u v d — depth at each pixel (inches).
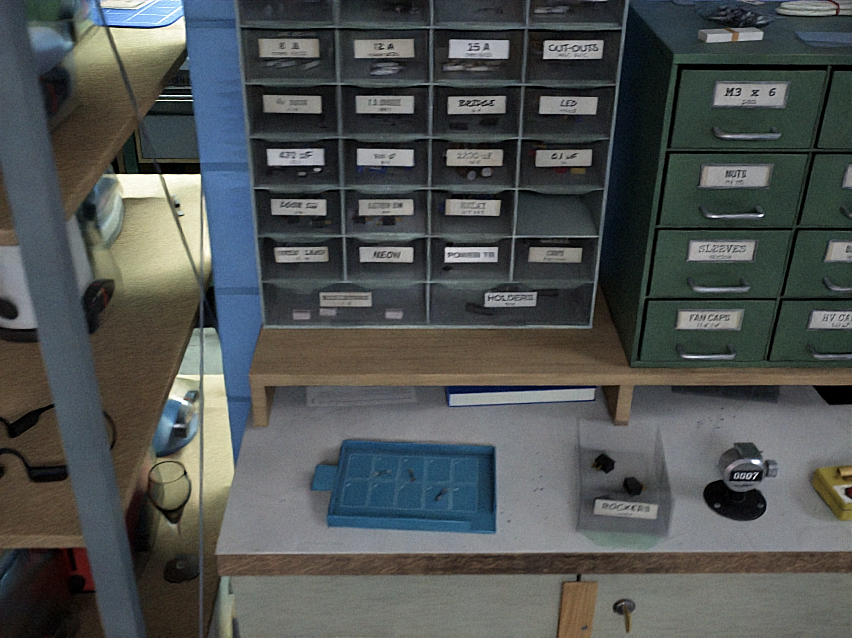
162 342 50.96
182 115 109.49
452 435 48.78
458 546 41.94
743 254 44.96
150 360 49.44
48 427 44.46
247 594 43.08
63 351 33.80
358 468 46.20
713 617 44.33
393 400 51.34
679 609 44.03
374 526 42.76
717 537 42.59
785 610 44.18
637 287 46.57
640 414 50.51
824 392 51.84
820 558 42.10
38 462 42.27
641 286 45.84
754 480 43.33
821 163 42.78
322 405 50.70
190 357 118.85
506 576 42.80
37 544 38.50
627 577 42.96
